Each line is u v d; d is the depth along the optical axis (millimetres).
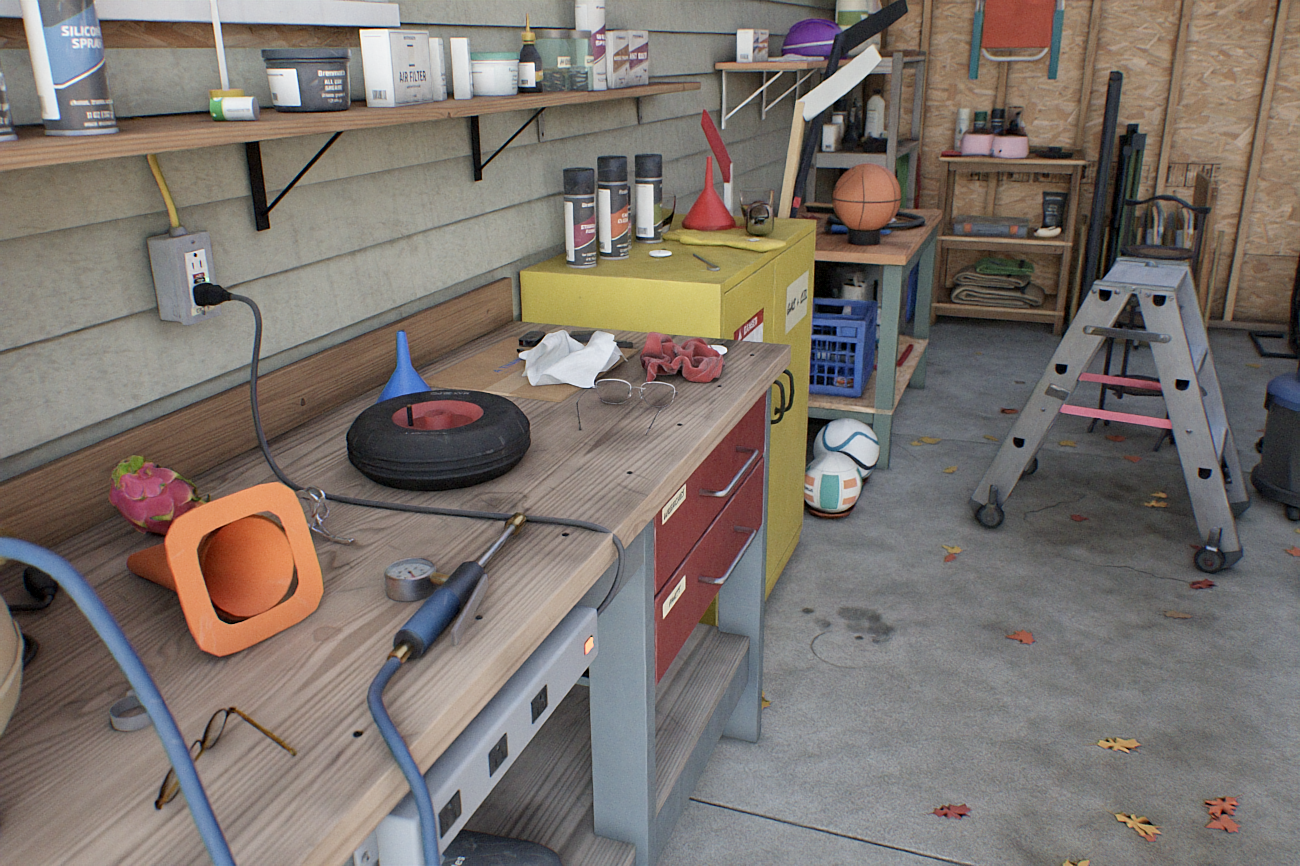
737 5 3460
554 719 1896
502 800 1693
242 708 899
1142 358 4945
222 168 1408
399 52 1490
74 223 1200
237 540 1054
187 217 1370
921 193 5859
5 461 1166
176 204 1336
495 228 2124
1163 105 5308
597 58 2276
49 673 952
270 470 1410
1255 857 1909
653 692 1527
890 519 3290
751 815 2028
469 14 1931
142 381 1321
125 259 1281
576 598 1136
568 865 1557
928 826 1994
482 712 983
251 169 1444
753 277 2289
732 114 3546
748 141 3766
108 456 1255
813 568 2986
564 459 1437
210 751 844
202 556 964
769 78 3924
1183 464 2920
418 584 1066
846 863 1906
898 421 4149
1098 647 2580
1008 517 3295
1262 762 2162
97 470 1243
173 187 1332
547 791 1712
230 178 1422
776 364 1885
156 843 746
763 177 3998
